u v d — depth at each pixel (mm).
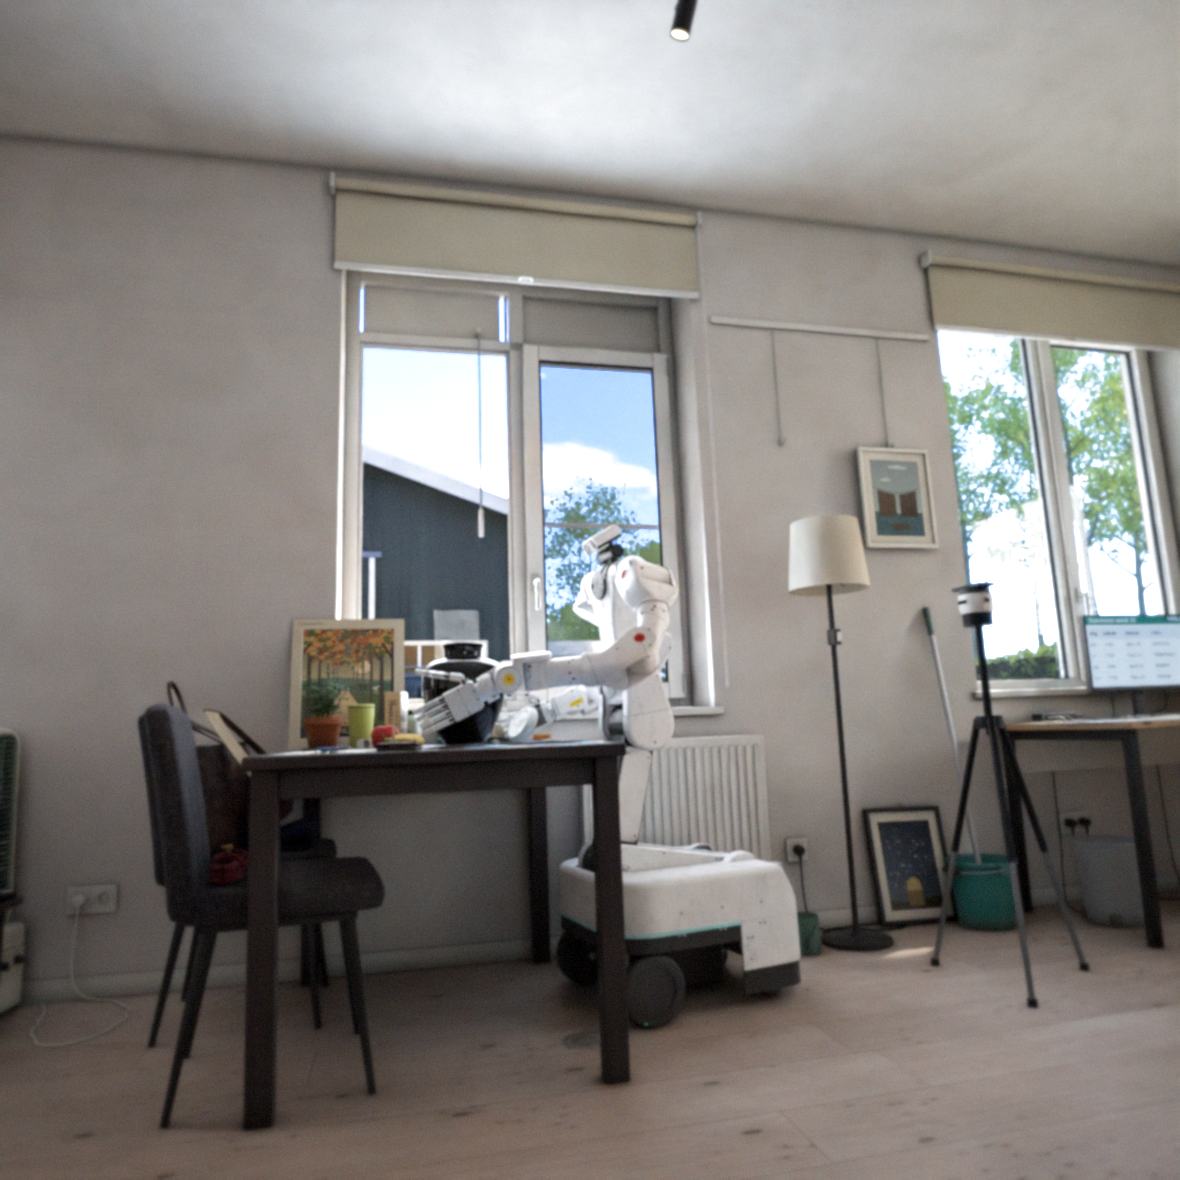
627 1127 1637
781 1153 1513
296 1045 2136
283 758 1785
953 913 3195
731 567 3322
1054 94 2959
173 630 2819
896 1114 1644
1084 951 2703
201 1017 2374
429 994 2529
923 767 3366
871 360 3638
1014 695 3487
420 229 3246
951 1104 1676
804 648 3335
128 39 2582
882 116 3051
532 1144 1582
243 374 3016
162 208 3050
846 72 2835
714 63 2779
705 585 3306
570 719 3075
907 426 3623
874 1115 1645
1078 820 3478
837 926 3166
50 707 2696
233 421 2981
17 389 2834
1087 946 2758
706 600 3295
